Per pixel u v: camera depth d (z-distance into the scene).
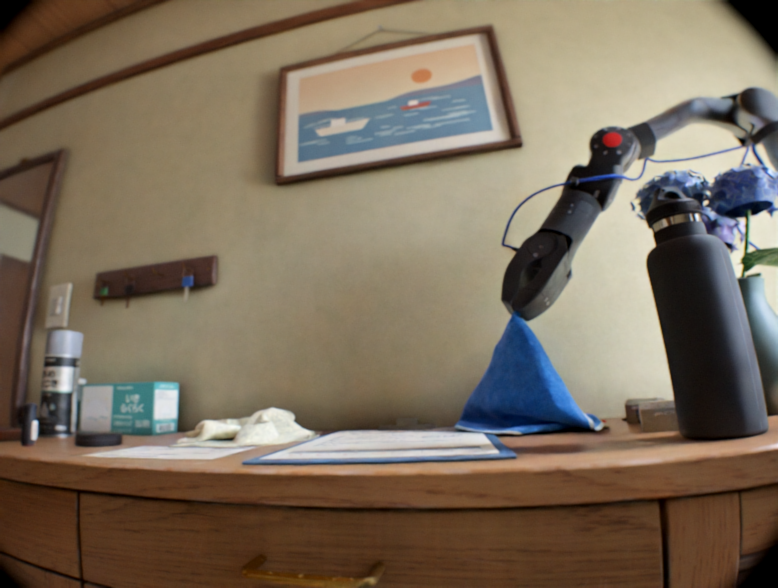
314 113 0.901
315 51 0.965
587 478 0.269
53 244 1.005
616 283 0.674
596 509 0.270
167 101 1.042
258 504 0.329
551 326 0.681
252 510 0.325
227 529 0.325
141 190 0.974
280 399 0.755
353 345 0.750
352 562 0.297
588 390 0.642
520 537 0.277
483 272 0.730
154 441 0.584
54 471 0.367
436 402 0.691
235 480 0.324
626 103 0.750
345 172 0.840
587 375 0.648
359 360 0.740
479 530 0.284
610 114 0.752
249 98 0.971
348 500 0.301
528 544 0.274
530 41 0.836
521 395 0.516
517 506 0.287
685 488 0.252
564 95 0.784
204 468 0.336
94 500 0.360
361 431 0.614
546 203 0.736
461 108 0.819
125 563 0.337
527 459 0.312
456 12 0.902
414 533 0.294
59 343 0.664
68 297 0.937
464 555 0.282
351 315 0.766
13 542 0.370
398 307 0.749
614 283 0.674
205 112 0.994
